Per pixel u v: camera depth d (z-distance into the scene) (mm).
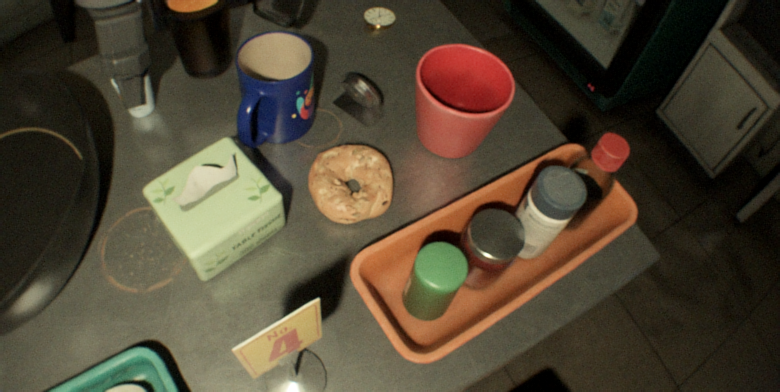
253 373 329
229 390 411
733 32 1274
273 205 450
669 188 1532
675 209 1488
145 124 554
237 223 431
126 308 436
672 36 1418
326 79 623
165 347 423
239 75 488
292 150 558
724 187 1572
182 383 407
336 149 528
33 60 1539
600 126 1641
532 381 1150
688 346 1232
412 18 709
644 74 1554
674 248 1406
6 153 502
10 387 363
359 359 441
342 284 479
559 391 1141
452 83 581
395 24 697
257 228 455
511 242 435
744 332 1268
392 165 562
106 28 424
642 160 1583
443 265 403
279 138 550
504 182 517
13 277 423
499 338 466
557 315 485
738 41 1214
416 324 463
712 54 1323
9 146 508
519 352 461
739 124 1293
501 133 607
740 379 1182
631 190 1506
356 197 509
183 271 465
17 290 342
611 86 1513
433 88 577
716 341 1246
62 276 402
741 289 1350
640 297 1303
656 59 1503
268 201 447
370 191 511
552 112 1646
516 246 433
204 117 569
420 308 439
